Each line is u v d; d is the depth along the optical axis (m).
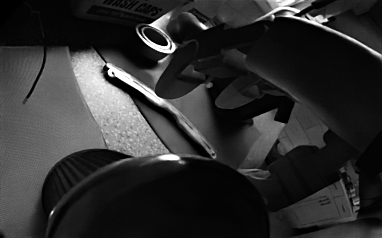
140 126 0.235
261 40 0.071
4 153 0.104
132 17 0.278
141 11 0.271
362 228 0.267
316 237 0.320
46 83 0.157
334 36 0.052
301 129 2.459
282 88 0.071
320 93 0.059
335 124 0.062
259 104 0.383
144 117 0.245
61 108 0.163
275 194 0.096
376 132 0.051
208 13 0.433
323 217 2.262
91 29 0.234
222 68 0.101
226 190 0.059
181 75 0.124
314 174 0.082
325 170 0.079
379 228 0.245
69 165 0.087
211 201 0.057
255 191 0.065
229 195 0.060
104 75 0.224
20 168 0.111
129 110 0.233
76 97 0.181
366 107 0.051
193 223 0.052
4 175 0.097
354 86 0.051
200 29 0.371
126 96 0.239
